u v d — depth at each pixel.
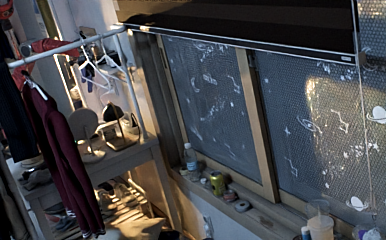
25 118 2.207
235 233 2.444
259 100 2.001
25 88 2.274
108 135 2.853
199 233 2.905
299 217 2.074
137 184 3.414
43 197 2.527
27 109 2.371
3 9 3.080
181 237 2.762
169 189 2.897
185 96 2.759
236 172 2.401
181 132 2.789
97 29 3.026
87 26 3.175
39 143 2.411
